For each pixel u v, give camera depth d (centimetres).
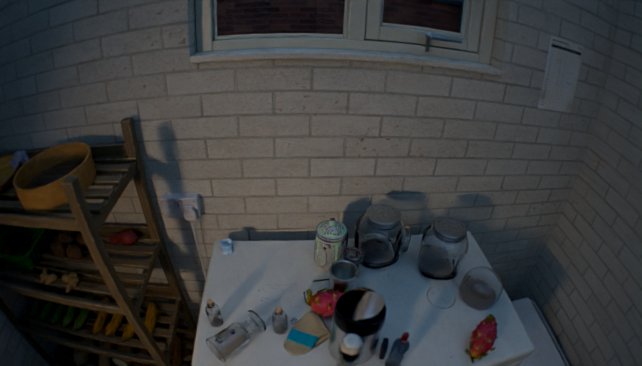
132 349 131.5
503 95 102.9
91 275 94.2
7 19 64.9
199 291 139.9
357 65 94.6
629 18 77.8
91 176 82.0
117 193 84.1
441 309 90.6
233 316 86.3
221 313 86.8
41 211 67.8
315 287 97.9
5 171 83.9
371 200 121.0
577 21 87.4
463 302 92.5
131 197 110.5
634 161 89.4
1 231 90.8
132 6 76.1
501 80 99.9
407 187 119.5
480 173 119.6
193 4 84.5
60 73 81.8
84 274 93.8
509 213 133.1
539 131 112.0
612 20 85.8
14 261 84.7
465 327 84.3
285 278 100.4
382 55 92.6
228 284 96.4
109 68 84.9
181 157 104.5
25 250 94.1
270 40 94.6
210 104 96.3
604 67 97.6
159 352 99.3
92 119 92.6
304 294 90.9
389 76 97.1
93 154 95.7
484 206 128.9
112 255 124.9
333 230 97.5
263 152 106.8
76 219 64.1
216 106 96.9
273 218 121.1
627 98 90.0
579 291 119.2
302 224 123.8
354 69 95.2
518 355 74.2
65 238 101.8
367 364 75.4
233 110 98.2
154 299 141.8
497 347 77.0
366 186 117.6
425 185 119.9
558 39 91.6
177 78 90.5
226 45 93.7
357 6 91.2
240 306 89.7
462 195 124.4
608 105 102.3
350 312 72.4
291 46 96.3
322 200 118.9
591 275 112.6
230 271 101.1
